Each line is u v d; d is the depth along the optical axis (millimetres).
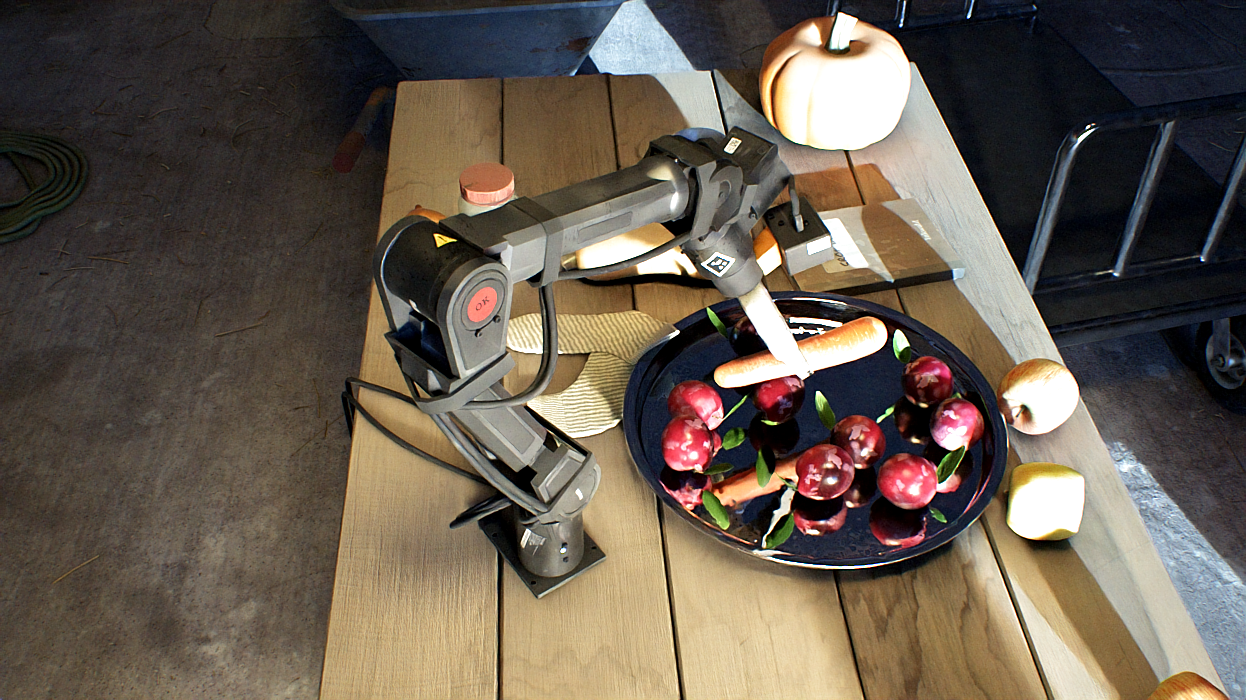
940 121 1723
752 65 3382
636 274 1436
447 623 1099
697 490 1211
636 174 967
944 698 1040
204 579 2087
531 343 1372
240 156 3056
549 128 1714
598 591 1125
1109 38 3489
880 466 1180
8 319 2595
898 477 1156
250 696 1919
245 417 2375
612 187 940
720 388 1319
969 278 1462
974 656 1071
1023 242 2307
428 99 1773
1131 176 2468
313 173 2999
